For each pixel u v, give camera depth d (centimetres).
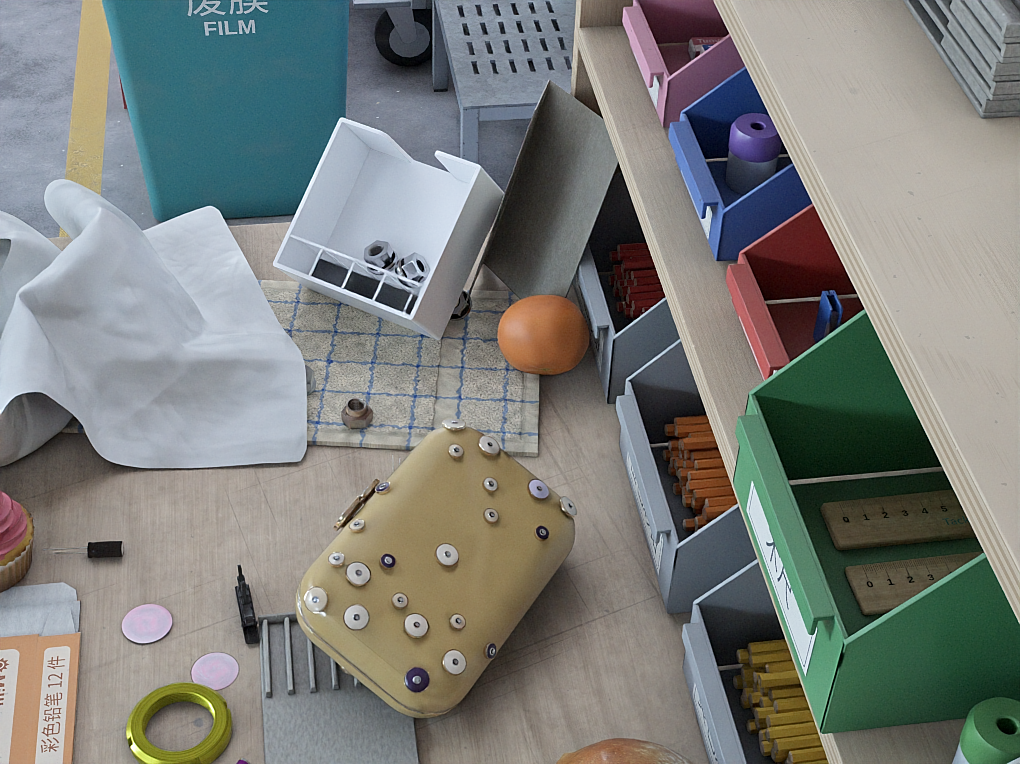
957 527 75.2
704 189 90.3
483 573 92.5
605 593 98.9
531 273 117.7
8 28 298.2
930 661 64.5
